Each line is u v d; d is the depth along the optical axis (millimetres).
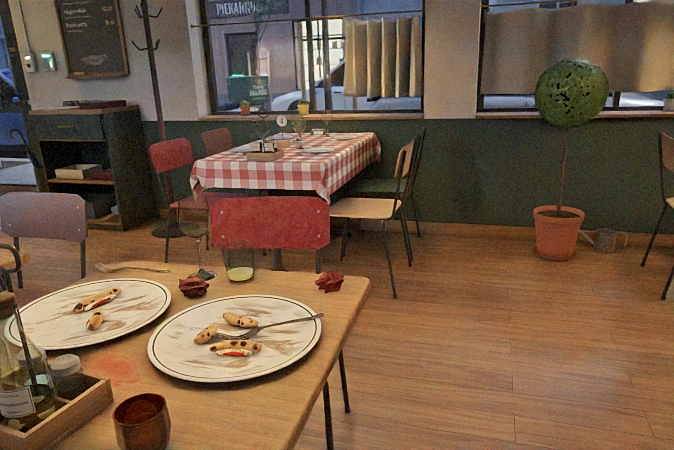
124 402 758
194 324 970
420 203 3744
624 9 3100
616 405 1846
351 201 3028
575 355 2166
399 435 1738
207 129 4072
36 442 646
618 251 3301
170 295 1071
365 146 3392
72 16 4104
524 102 5954
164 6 3860
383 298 2765
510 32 3291
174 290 1142
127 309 1046
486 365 2119
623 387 1945
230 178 2742
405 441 1710
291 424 697
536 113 3392
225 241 1699
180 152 3275
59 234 1874
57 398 714
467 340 2315
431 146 3595
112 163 3927
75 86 4313
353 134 3635
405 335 2378
